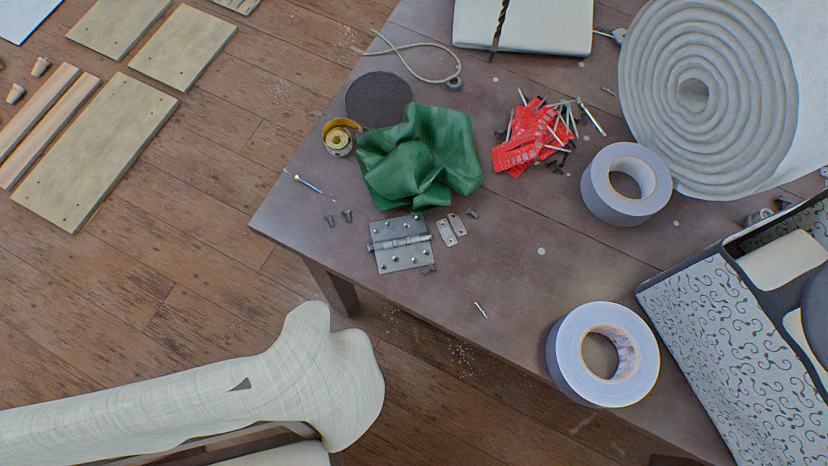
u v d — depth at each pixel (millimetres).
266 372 561
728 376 600
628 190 812
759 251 598
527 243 780
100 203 1594
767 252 595
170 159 1657
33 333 1454
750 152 631
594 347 725
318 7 1885
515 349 723
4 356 1430
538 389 1406
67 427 516
